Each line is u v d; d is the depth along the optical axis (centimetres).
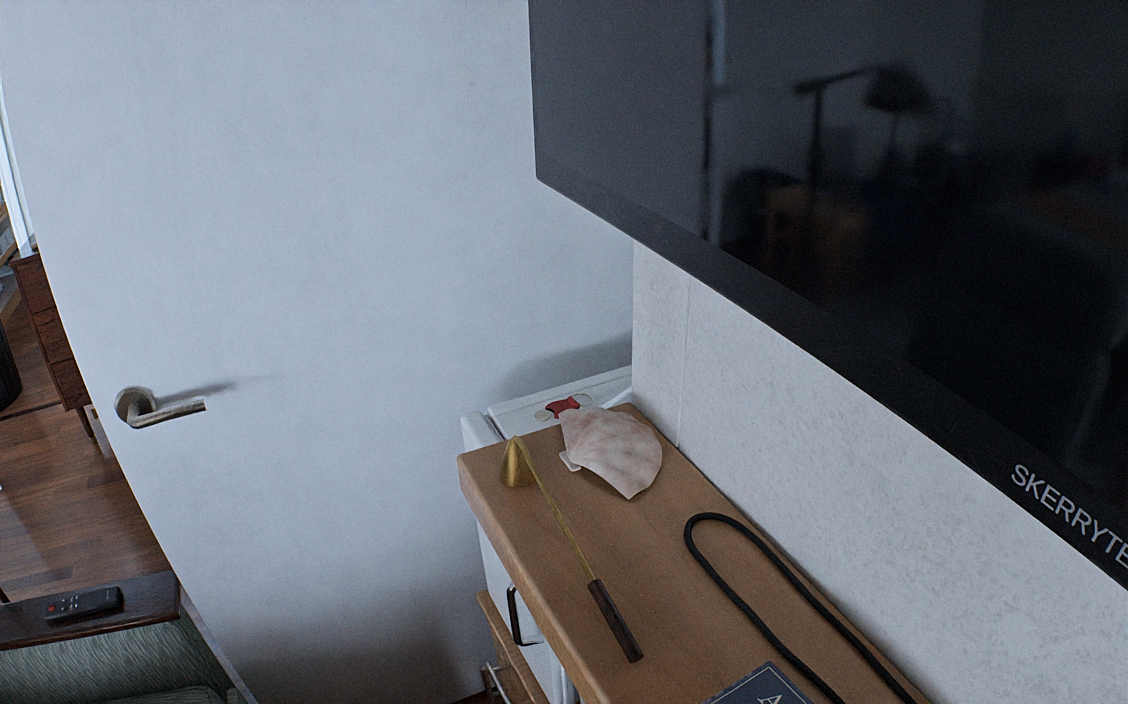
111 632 90.6
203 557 97.7
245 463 95.1
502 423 93.8
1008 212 14.7
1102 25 10.5
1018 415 15.6
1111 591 21.6
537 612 44.4
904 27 15.9
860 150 18.9
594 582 42.0
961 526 30.2
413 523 115.8
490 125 91.9
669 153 28.6
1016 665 27.1
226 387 88.8
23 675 86.3
